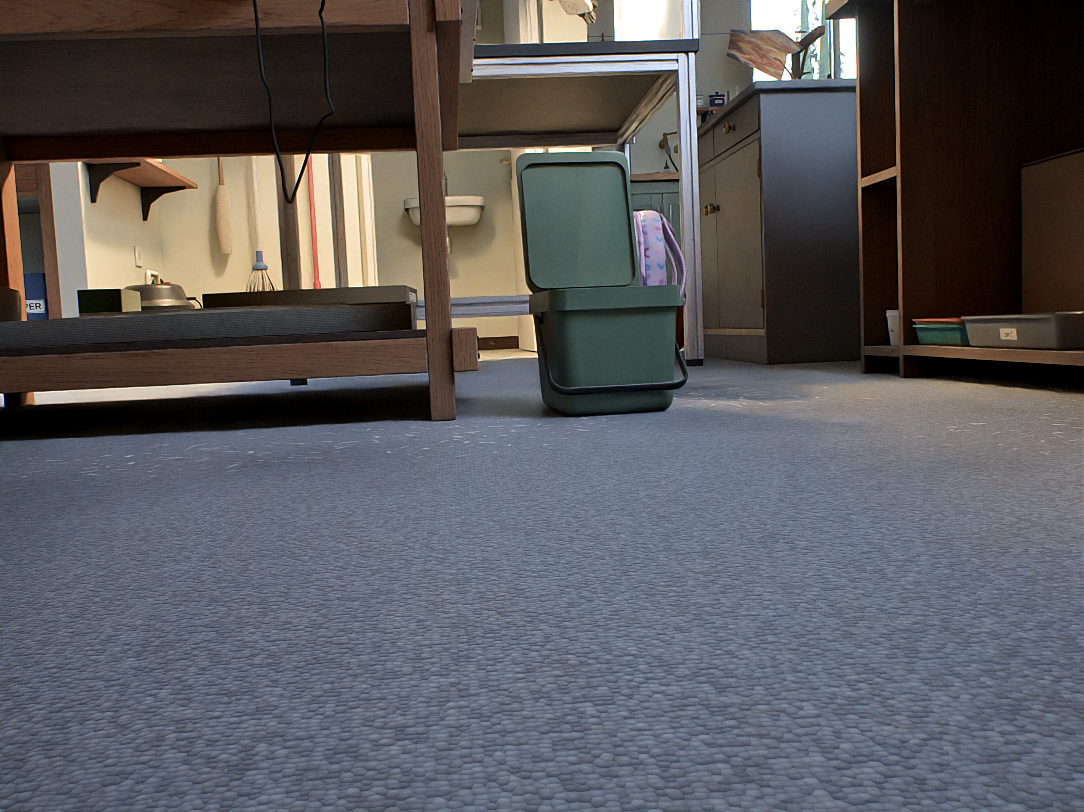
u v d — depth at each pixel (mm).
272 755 355
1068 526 657
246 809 315
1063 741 337
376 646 472
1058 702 370
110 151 2550
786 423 1343
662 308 1556
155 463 1217
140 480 1074
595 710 383
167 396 2661
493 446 1235
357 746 359
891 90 2258
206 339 1561
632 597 536
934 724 356
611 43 2895
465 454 1169
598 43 2892
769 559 605
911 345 2078
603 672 424
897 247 2288
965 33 2058
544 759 342
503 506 823
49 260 3993
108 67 1916
